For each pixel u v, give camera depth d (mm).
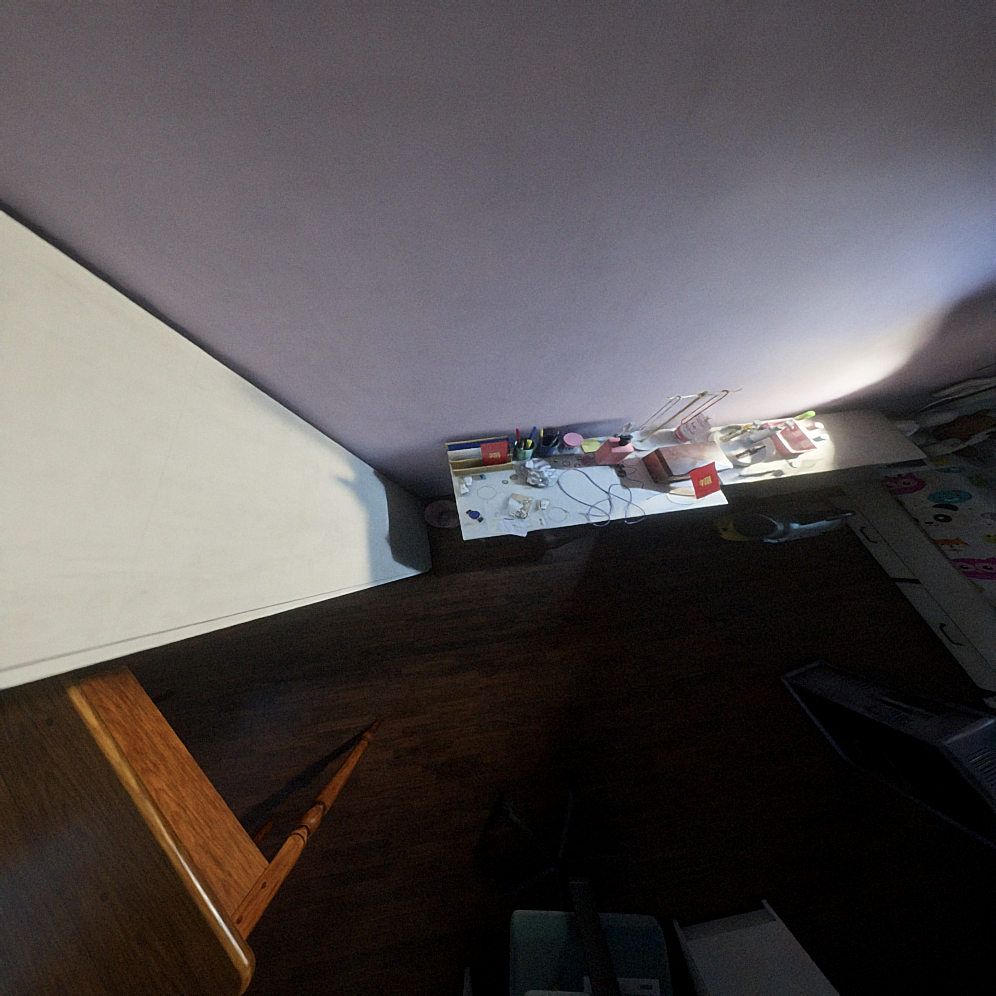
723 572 1460
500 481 890
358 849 1039
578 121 238
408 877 1009
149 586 278
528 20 189
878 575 1452
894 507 1358
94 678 720
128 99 198
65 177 229
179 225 269
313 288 344
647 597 1409
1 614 193
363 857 1031
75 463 246
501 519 834
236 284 328
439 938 950
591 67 212
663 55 211
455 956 934
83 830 545
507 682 1258
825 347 631
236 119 213
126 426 289
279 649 1315
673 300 440
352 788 1110
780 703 1224
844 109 254
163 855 531
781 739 1172
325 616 1375
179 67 189
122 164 227
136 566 271
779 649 1311
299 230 285
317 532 567
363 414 636
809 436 985
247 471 429
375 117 221
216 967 476
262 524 434
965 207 359
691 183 293
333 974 919
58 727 613
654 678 1263
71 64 182
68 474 240
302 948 942
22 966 476
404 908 979
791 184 306
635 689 1246
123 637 251
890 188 324
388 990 906
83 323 274
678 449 826
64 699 634
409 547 1160
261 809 1085
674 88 228
